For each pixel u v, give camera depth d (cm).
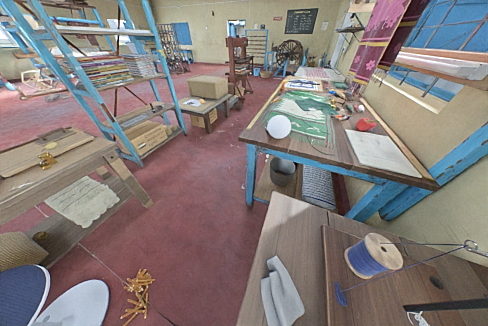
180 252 97.5
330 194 104.5
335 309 29.2
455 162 48.1
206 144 198.5
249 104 323.9
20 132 219.6
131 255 95.9
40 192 64.9
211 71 659.7
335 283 31.9
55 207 84.6
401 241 41.7
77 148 81.5
